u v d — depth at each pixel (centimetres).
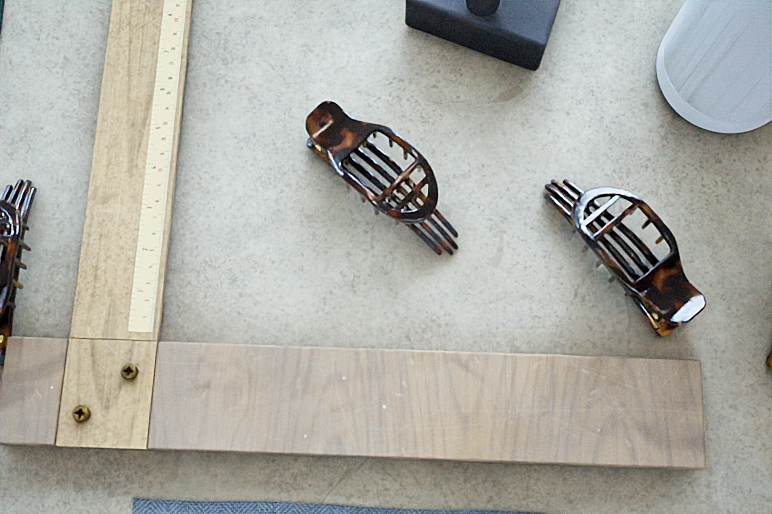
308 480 52.0
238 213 55.8
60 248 55.4
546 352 53.5
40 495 51.9
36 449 52.5
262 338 53.9
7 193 55.2
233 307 54.4
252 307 54.4
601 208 51.5
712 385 53.0
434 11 55.2
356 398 51.2
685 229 55.2
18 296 54.7
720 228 55.2
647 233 55.2
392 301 54.4
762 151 56.3
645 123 56.9
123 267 53.4
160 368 51.7
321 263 55.0
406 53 58.2
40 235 55.6
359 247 55.2
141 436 50.8
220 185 56.2
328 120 53.7
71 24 58.9
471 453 50.3
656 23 58.5
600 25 58.5
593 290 54.4
